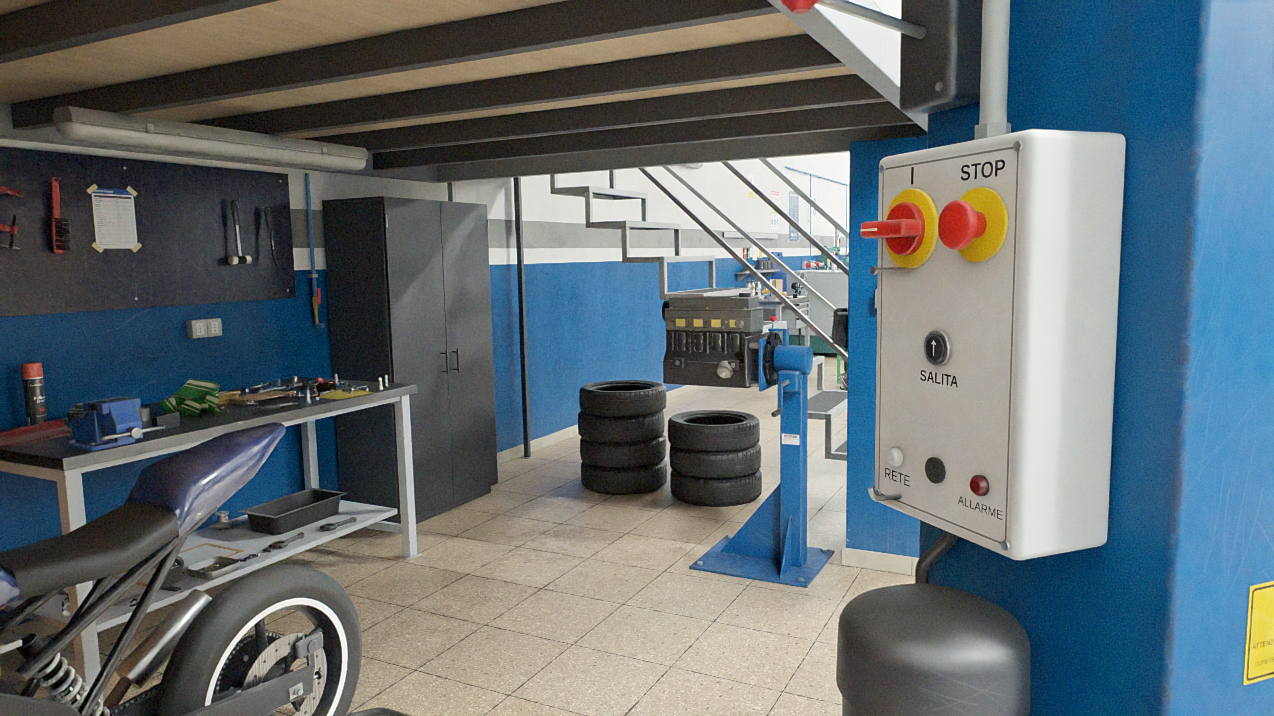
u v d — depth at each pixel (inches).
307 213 171.06
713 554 156.76
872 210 142.73
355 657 93.25
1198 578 26.14
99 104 110.75
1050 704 30.58
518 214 230.37
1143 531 26.64
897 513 146.57
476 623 130.40
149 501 73.65
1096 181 25.89
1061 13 28.36
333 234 172.84
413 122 143.66
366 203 167.78
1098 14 27.04
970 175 27.23
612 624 129.03
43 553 65.16
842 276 444.83
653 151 175.40
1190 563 25.94
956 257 28.06
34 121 117.86
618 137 155.00
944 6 31.04
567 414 263.78
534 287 244.95
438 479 183.03
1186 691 26.49
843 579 144.88
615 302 289.30
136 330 140.41
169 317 145.50
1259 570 27.11
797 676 111.97
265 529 145.76
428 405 179.30
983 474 27.49
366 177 185.05
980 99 28.90
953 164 27.93
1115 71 26.60
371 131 151.28
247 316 159.37
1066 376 26.28
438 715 104.22
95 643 107.59
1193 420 25.34
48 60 95.76
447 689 110.50
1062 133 25.34
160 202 142.56
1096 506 27.30
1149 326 26.02
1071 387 26.40
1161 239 25.48
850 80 112.22
